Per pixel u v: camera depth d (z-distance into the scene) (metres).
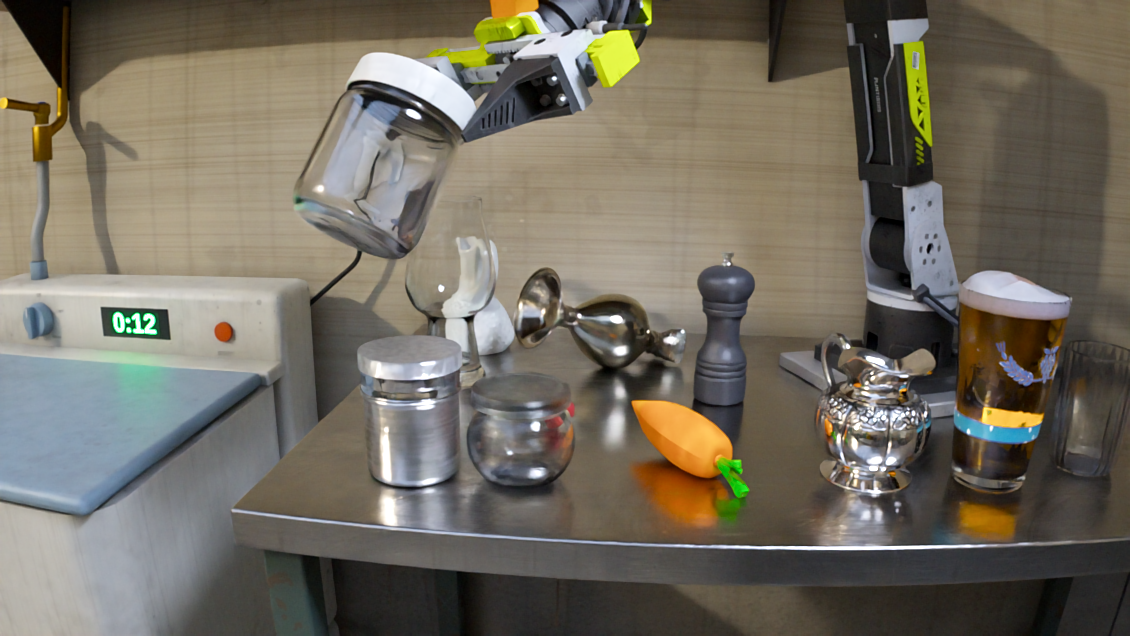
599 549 0.508
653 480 0.597
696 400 0.772
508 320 0.930
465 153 1.017
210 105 1.032
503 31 0.513
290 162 1.040
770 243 1.008
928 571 0.492
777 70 0.958
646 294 1.037
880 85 0.715
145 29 1.014
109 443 0.673
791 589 1.115
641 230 1.019
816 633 1.129
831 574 0.498
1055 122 0.932
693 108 0.979
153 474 0.663
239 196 1.057
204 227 1.072
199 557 0.739
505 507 0.551
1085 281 0.975
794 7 0.938
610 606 1.146
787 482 0.592
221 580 0.783
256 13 0.997
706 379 0.755
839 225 0.994
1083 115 0.925
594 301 0.840
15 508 0.578
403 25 0.986
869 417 0.554
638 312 0.839
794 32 0.945
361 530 0.521
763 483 0.591
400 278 1.062
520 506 0.553
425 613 1.179
